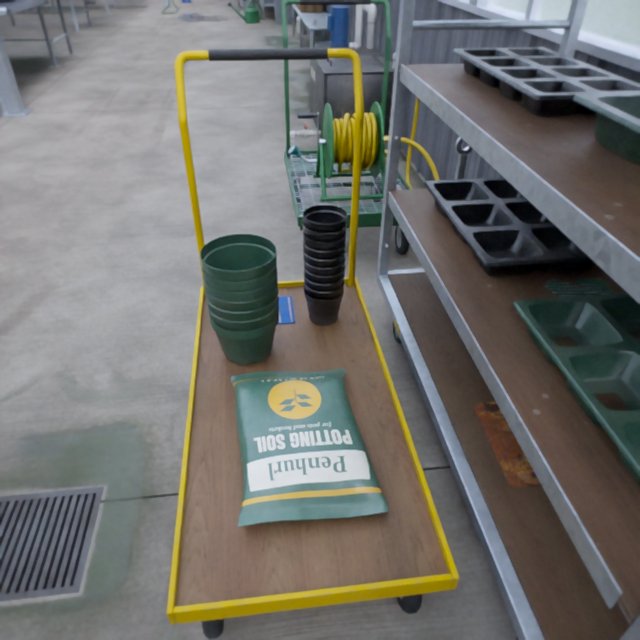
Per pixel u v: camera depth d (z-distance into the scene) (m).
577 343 1.143
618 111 0.904
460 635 1.177
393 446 1.292
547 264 1.378
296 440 1.185
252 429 1.220
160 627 1.186
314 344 1.608
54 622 1.193
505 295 1.295
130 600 1.233
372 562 1.054
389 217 1.881
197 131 4.099
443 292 1.314
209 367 1.520
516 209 1.600
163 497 1.457
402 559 1.060
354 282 1.870
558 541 1.142
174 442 1.613
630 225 0.719
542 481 0.890
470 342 1.163
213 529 1.110
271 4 9.044
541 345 1.106
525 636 0.994
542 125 1.088
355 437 1.208
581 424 0.957
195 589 1.009
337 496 1.120
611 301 1.175
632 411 0.897
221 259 1.465
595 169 0.888
